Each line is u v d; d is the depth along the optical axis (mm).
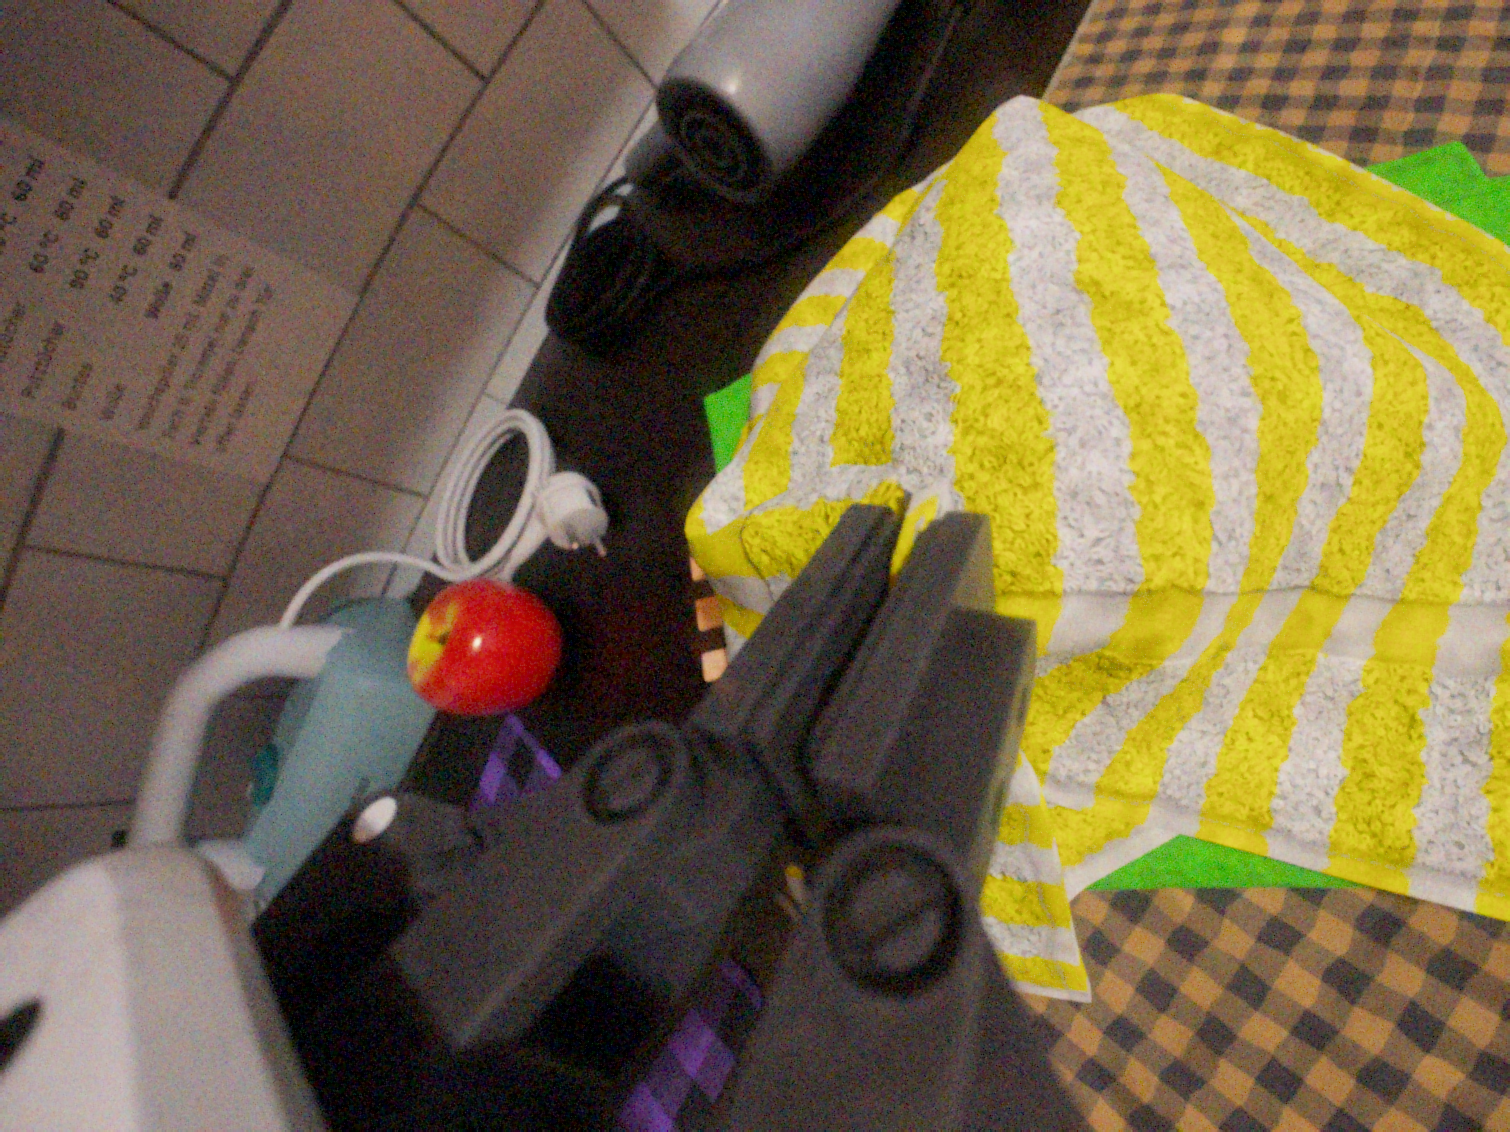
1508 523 91
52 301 212
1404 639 100
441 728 338
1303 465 86
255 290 273
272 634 280
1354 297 113
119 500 261
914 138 256
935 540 58
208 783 348
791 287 272
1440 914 96
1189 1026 114
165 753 252
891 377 108
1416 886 89
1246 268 94
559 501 272
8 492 224
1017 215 104
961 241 109
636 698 248
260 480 311
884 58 289
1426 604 97
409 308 339
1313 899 109
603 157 389
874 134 273
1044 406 86
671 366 308
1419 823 92
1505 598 92
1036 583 83
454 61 295
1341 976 102
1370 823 97
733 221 319
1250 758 109
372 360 335
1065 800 115
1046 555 82
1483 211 119
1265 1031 106
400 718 314
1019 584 85
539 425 353
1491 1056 84
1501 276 96
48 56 178
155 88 209
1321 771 104
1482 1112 82
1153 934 125
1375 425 85
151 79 207
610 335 351
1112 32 208
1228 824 108
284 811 299
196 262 249
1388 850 93
